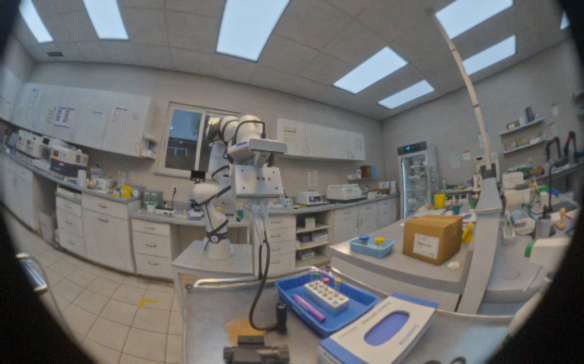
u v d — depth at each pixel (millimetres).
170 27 1391
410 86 2505
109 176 1413
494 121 1596
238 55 2019
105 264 779
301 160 2802
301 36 1719
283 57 2072
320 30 1621
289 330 226
